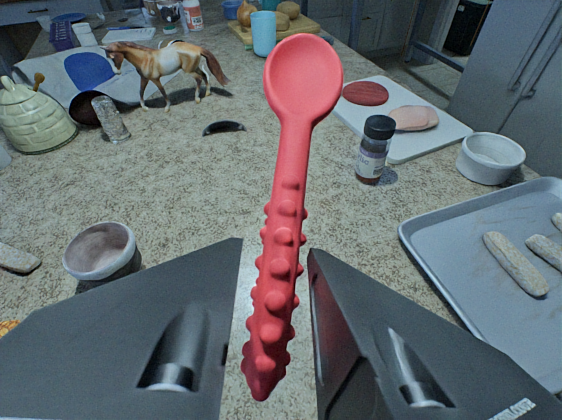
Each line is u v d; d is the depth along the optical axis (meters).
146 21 1.106
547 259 0.365
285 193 0.086
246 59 0.837
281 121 0.100
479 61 1.666
